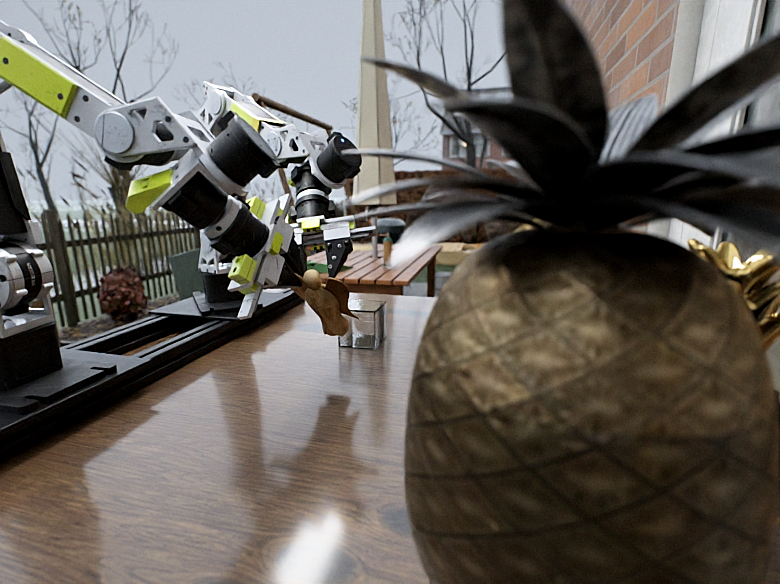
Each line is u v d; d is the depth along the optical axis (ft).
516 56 0.549
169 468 1.468
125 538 1.170
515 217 0.733
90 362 1.952
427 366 0.758
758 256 1.106
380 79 8.102
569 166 0.625
